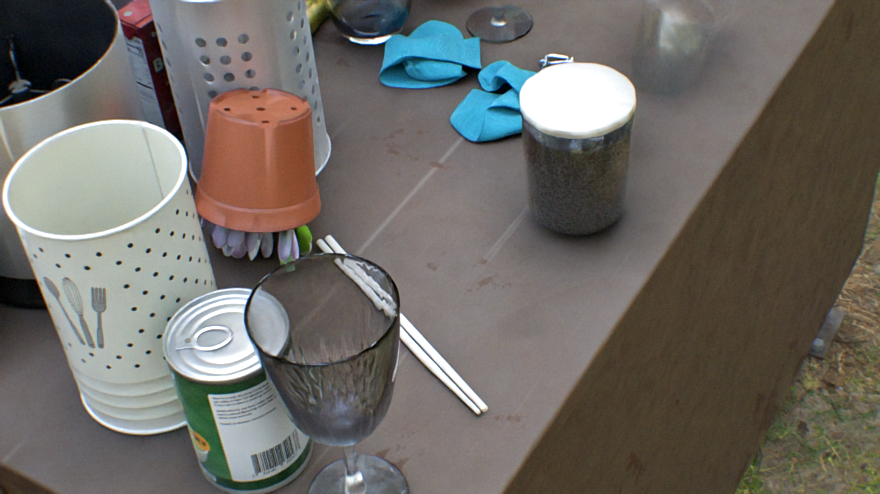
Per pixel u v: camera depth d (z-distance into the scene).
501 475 0.800
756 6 1.166
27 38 0.966
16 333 0.922
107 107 0.872
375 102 1.098
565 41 1.146
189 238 0.778
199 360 0.744
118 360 0.795
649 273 0.923
